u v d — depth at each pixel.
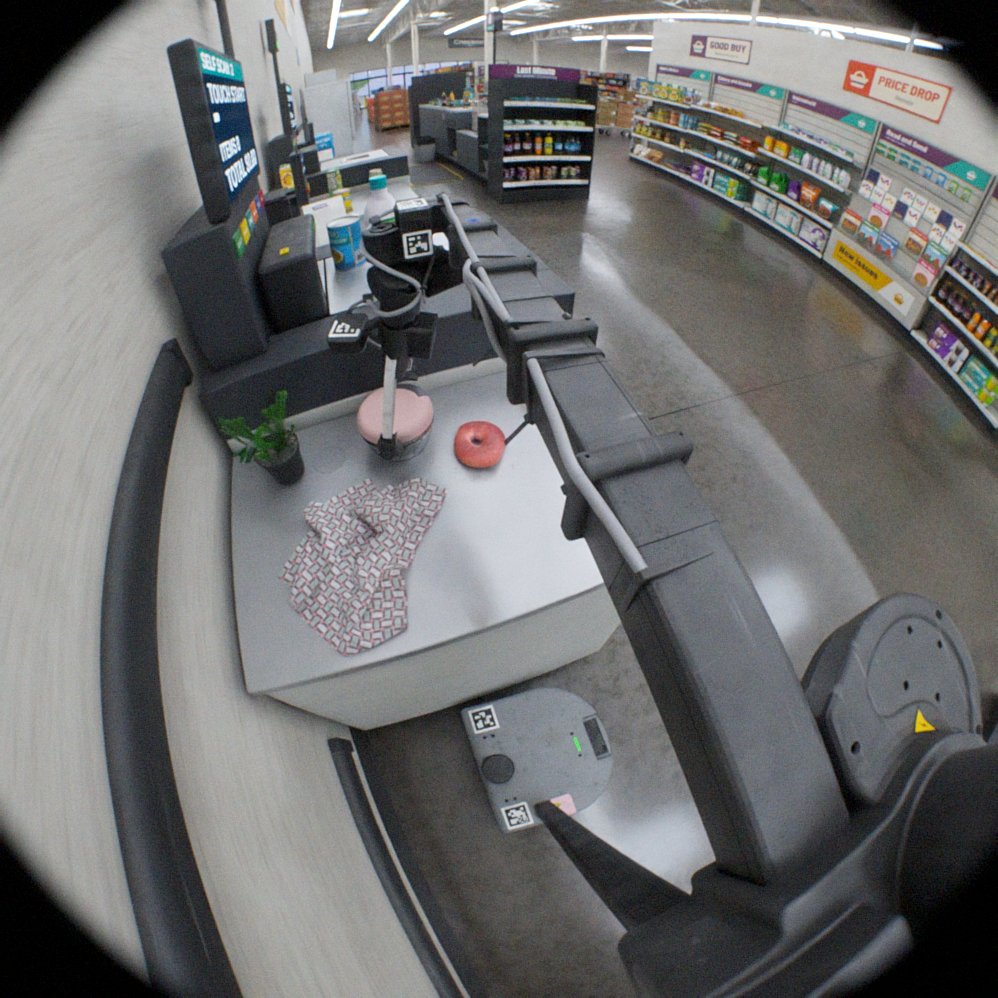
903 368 2.237
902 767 0.089
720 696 0.129
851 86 1.841
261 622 0.542
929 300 2.220
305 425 0.760
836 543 1.386
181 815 0.215
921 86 1.271
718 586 0.155
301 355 0.649
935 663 0.124
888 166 2.025
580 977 0.574
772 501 1.505
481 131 3.347
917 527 1.414
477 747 0.897
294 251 0.623
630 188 3.974
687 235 3.120
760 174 3.328
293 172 0.765
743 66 2.754
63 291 0.242
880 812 0.080
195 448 0.594
